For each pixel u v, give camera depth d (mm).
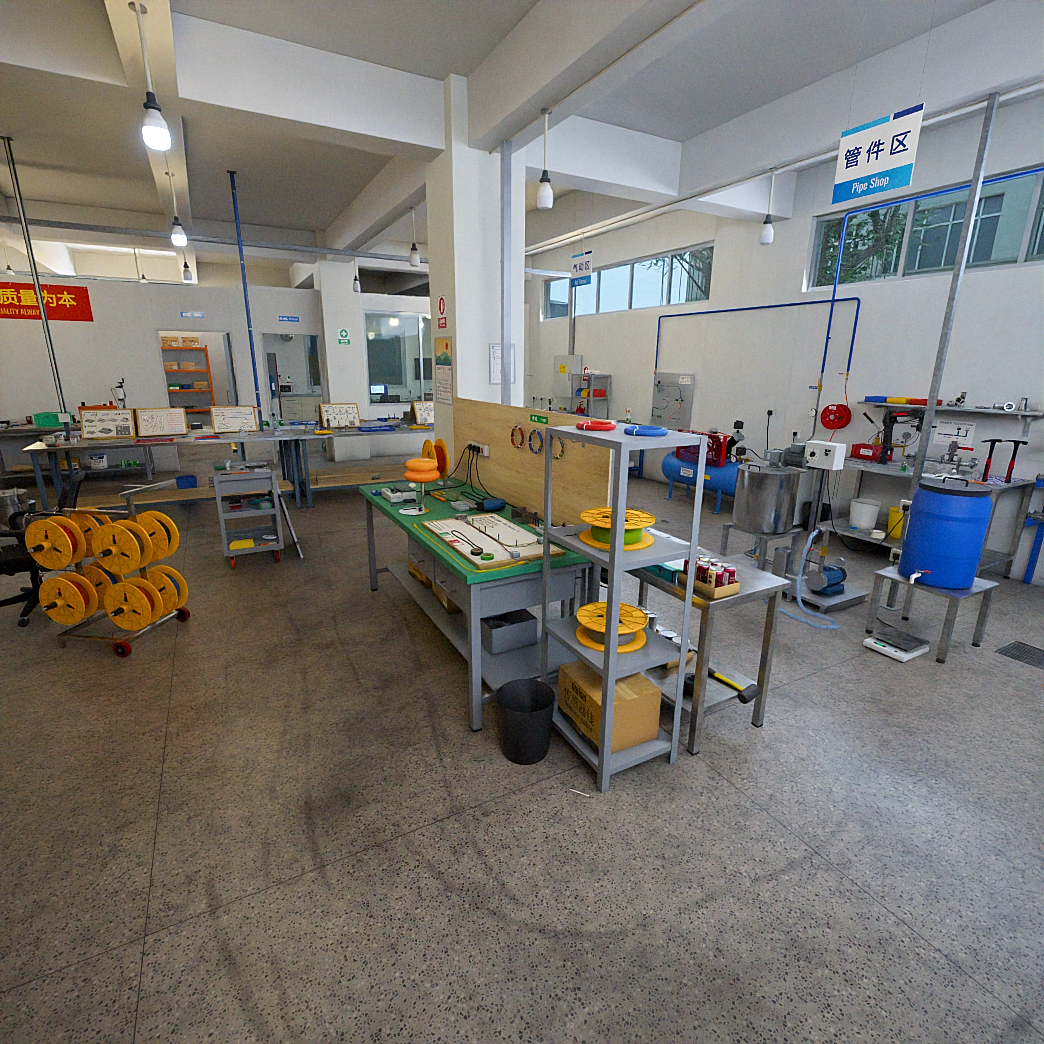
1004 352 4477
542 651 2561
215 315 8409
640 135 4832
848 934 1712
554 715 2594
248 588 4248
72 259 10432
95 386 7928
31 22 2963
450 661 3245
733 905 1800
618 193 5110
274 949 1650
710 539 5558
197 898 1804
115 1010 1492
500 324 4498
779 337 6207
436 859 1954
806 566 4430
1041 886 1877
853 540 5575
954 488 3193
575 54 2869
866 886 1870
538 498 3247
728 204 5468
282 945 1662
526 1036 1444
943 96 3300
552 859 1959
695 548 2176
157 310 8058
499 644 2969
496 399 4640
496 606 2565
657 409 8021
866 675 3145
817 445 4096
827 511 5741
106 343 7871
